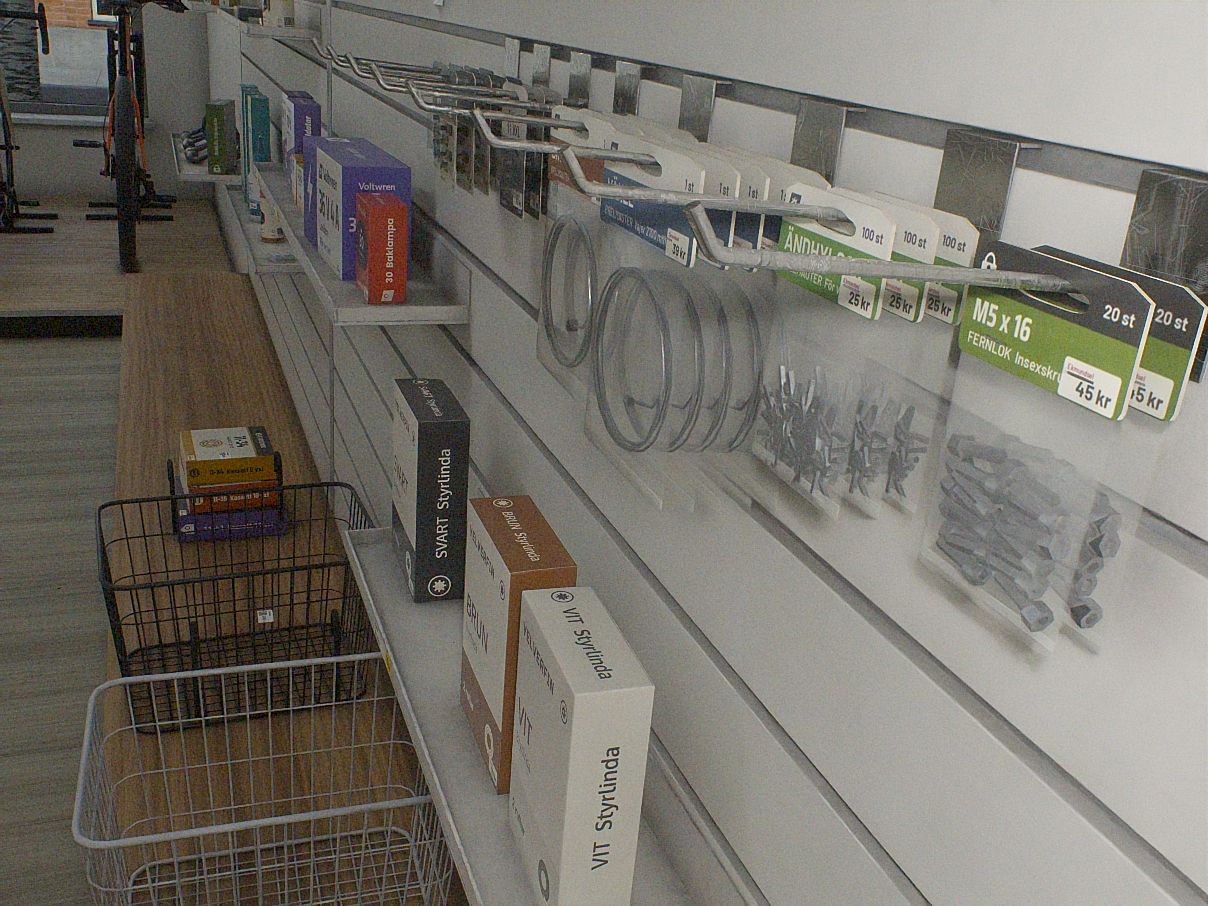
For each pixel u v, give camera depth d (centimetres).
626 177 51.2
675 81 67.1
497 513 78.0
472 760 79.6
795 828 56.9
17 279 427.0
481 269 107.2
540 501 93.2
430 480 95.3
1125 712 36.4
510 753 75.3
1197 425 33.3
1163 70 33.6
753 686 60.2
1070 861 39.1
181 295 350.3
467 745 81.1
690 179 45.1
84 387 354.4
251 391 275.3
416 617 97.0
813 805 55.1
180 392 270.6
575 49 82.3
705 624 65.3
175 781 141.5
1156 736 35.3
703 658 65.8
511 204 80.3
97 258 467.0
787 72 53.4
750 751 60.9
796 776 56.5
